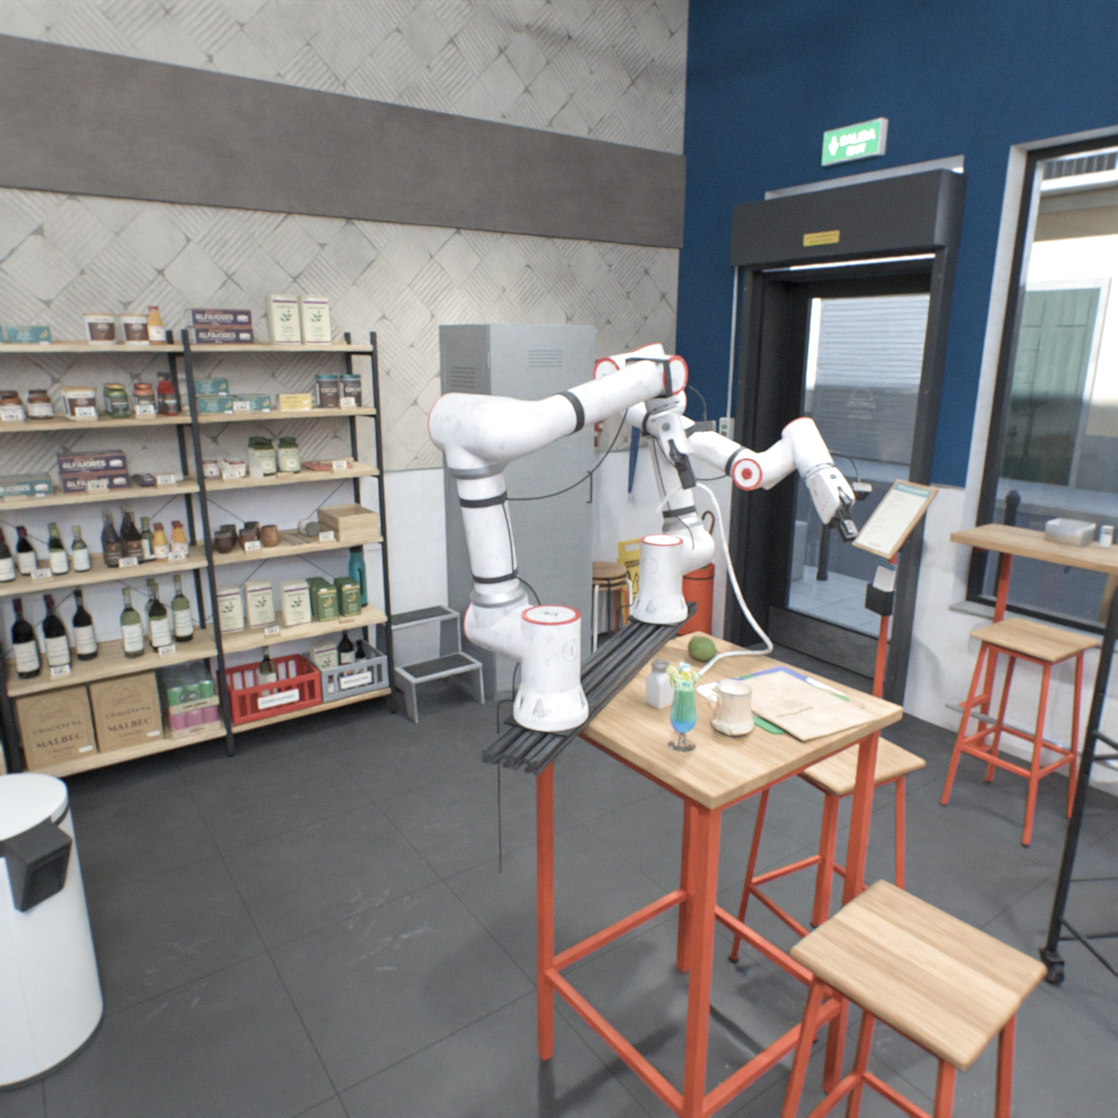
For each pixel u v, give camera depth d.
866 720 1.681
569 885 2.801
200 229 3.448
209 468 3.508
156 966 2.433
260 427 3.760
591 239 4.537
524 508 4.074
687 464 1.804
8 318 3.136
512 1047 2.156
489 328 3.758
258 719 3.714
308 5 3.504
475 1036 2.190
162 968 2.425
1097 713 2.178
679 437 1.773
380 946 2.516
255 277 3.612
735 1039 2.182
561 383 4.043
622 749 1.590
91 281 3.265
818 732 1.624
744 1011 2.274
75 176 3.134
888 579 3.353
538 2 4.101
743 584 4.903
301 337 3.781
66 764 3.318
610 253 4.672
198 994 2.329
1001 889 2.786
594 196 4.489
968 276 3.556
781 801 3.319
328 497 4.008
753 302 4.525
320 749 3.735
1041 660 2.926
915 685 4.058
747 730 1.609
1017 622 3.200
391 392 4.090
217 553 3.541
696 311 4.907
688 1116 1.648
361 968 2.427
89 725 3.358
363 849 2.998
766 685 1.839
